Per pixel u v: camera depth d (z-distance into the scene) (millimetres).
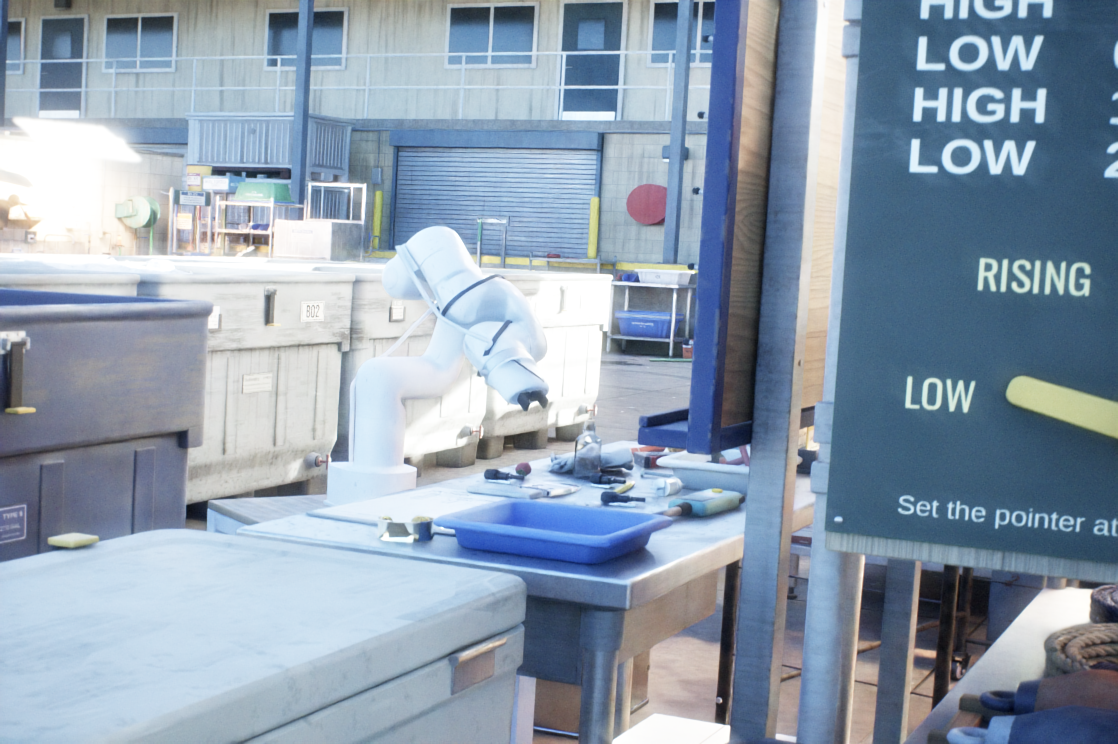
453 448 8067
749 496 1856
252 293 6146
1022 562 1282
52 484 3203
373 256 18889
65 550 1599
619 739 2691
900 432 1312
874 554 1332
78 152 18266
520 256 20628
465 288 2442
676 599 2114
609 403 11760
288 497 2736
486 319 2460
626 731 2939
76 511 3284
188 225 19285
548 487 2274
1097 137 1233
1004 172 1264
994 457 1281
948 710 1964
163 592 1450
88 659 1213
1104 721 1601
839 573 1384
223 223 19075
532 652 1877
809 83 1795
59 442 3183
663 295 17420
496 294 2456
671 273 16842
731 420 1800
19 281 4943
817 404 1357
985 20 1262
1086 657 2154
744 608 1867
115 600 1410
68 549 1605
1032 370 1265
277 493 6803
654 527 1864
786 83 1806
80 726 1037
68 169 18148
